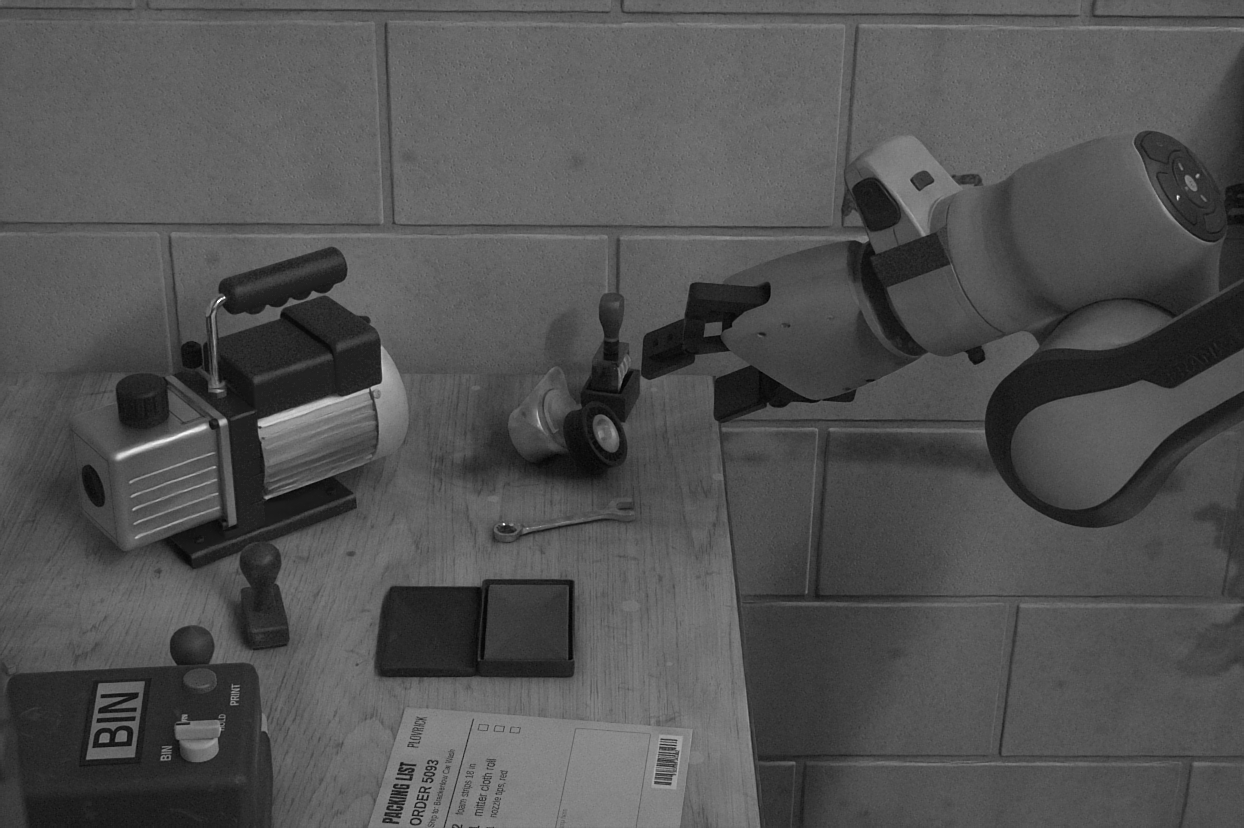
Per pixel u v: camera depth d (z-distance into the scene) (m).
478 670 1.670
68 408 2.016
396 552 1.818
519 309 2.072
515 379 2.072
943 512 2.190
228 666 1.497
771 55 1.950
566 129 1.982
